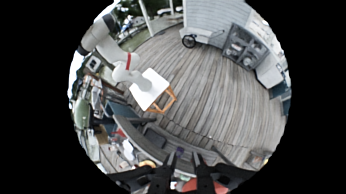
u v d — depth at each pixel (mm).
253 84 1229
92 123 217
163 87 629
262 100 991
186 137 1016
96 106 525
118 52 211
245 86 1239
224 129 970
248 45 770
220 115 1085
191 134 1018
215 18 925
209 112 1146
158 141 779
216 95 1238
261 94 1064
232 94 1210
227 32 1142
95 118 299
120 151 289
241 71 1423
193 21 1362
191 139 981
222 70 1459
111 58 191
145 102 587
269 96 931
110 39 126
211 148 861
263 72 867
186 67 1549
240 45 1007
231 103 1140
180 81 1415
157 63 1695
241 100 1126
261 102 979
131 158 256
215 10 658
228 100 1171
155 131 844
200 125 1064
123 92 1450
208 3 517
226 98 1203
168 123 1124
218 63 1556
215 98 1218
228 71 1439
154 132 834
